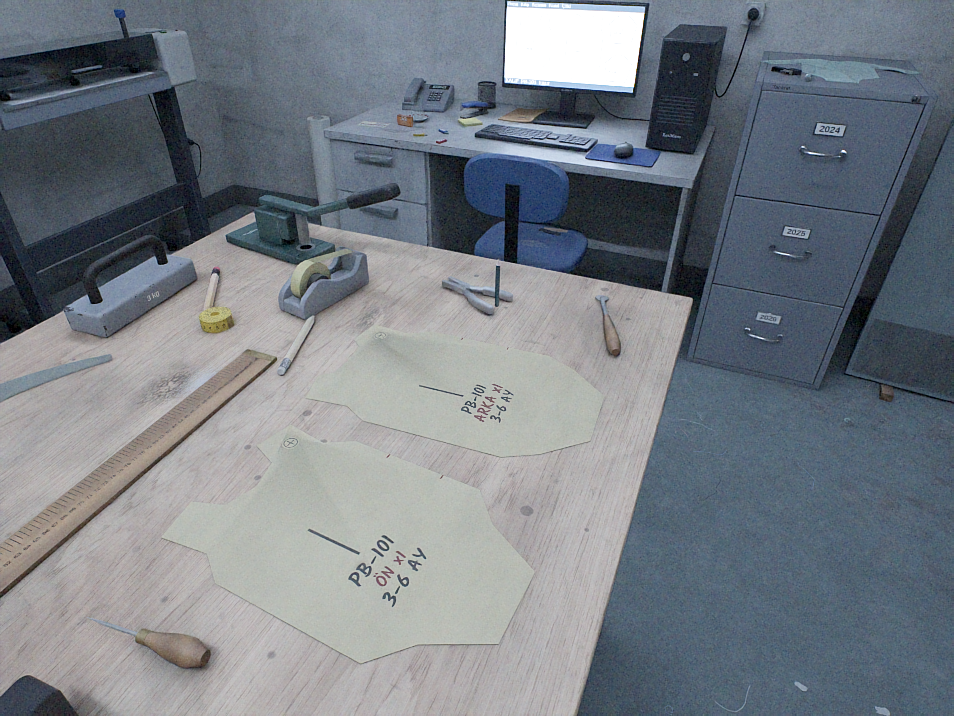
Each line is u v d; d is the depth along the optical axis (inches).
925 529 69.06
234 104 133.57
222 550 23.62
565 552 23.66
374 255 44.79
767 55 87.23
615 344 34.23
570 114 100.25
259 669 19.90
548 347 35.14
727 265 85.26
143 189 123.71
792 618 60.11
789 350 88.06
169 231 126.12
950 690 54.51
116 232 104.04
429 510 25.28
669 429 82.57
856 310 104.42
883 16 83.22
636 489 26.32
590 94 103.36
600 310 38.54
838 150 72.93
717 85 95.26
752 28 89.71
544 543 24.00
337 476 26.81
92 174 113.18
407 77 114.66
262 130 134.21
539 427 29.48
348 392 31.62
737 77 93.65
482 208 77.87
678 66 80.16
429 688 19.43
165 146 126.09
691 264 111.66
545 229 90.69
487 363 33.76
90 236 99.91
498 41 104.82
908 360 87.06
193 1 124.24
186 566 23.07
